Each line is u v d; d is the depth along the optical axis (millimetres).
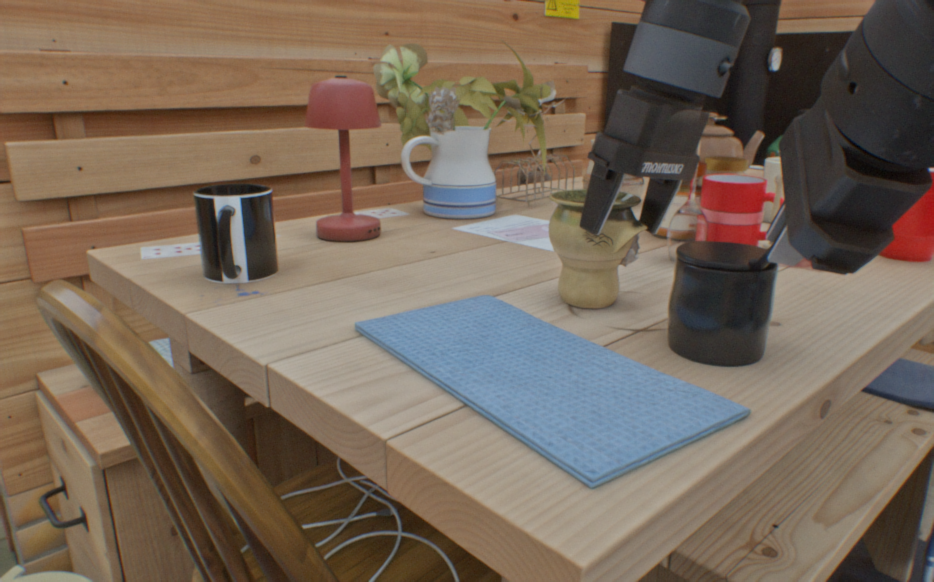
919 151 357
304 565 477
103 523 1031
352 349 572
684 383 501
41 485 1280
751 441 440
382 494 893
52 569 1328
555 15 1927
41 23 1111
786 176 455
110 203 1248
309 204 1488
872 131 361
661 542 379
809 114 444
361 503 861
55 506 1305
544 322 624
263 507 453
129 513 1053
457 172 1057
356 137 1531
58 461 1191
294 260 835
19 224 1157
